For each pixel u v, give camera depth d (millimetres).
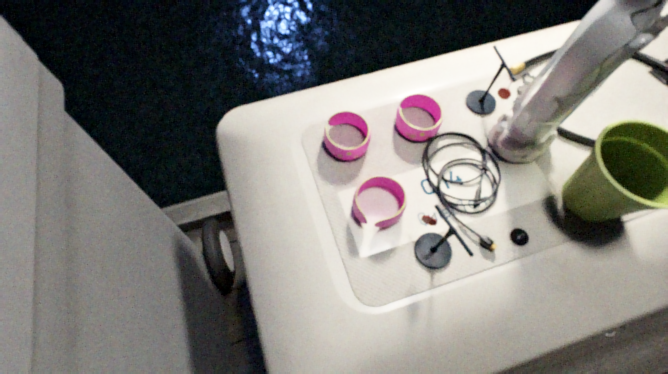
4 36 312
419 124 558
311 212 496
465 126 557
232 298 1044
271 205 509
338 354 426
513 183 514
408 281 455
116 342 384
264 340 481
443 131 552
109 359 362
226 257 962
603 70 364
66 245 342
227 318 1021
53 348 267
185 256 745
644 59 608
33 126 313
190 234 1127
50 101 358
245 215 540
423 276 458
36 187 300
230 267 977
